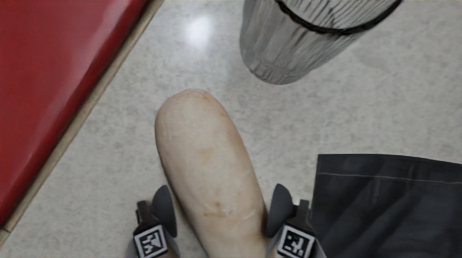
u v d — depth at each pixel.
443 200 0.239
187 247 0.247
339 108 0.233
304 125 0.235
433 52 0.229
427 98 0.234
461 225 0.236
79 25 0.475
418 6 0.224
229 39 0.225
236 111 0.232
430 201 0.241
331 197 0.241
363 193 0.240
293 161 0.238
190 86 0.229
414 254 0.241
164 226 0.180
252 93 0.231
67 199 0.239
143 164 0.237
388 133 0.237
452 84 0.233
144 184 0.239
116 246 0.245
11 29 0.478
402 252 0.244
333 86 0.231
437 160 0.239
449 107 0.235
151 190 0.239
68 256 0.246
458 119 0.236
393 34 0.227
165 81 0.228
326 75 0.230
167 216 0.175
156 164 0.237
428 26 0.226
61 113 0.501
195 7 0.221
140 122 0.232
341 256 0.246
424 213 0.242
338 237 0.245
